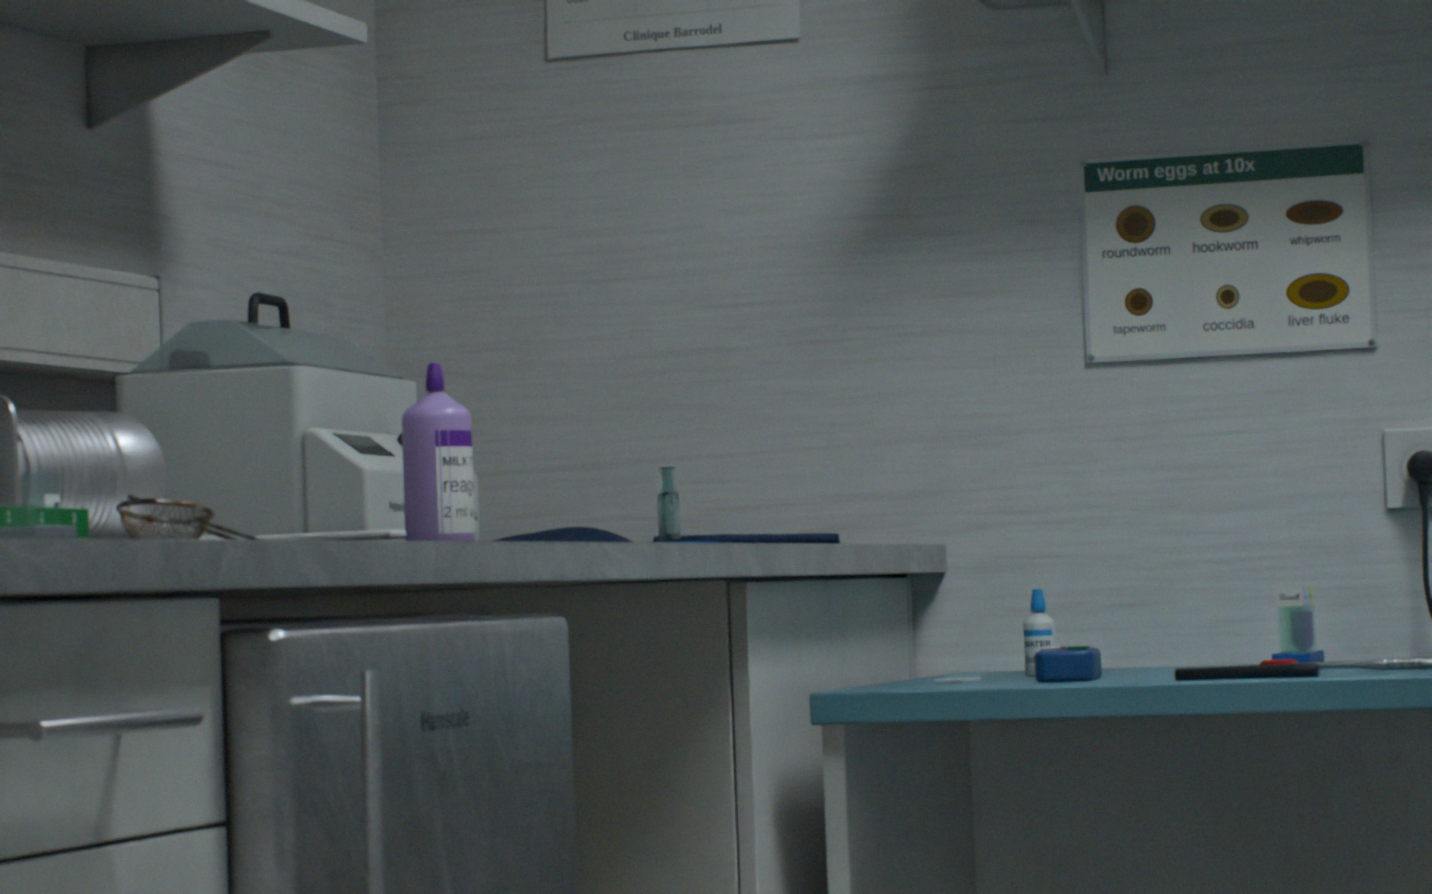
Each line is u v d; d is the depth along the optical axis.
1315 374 3.904
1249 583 3.919
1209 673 3.379
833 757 3.469
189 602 2.260
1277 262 3.913
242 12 3.349
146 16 3.351
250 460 3.176
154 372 3.215
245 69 3.876
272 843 2.294
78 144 3.496
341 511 3.153
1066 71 3.991
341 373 3.254
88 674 2.126
